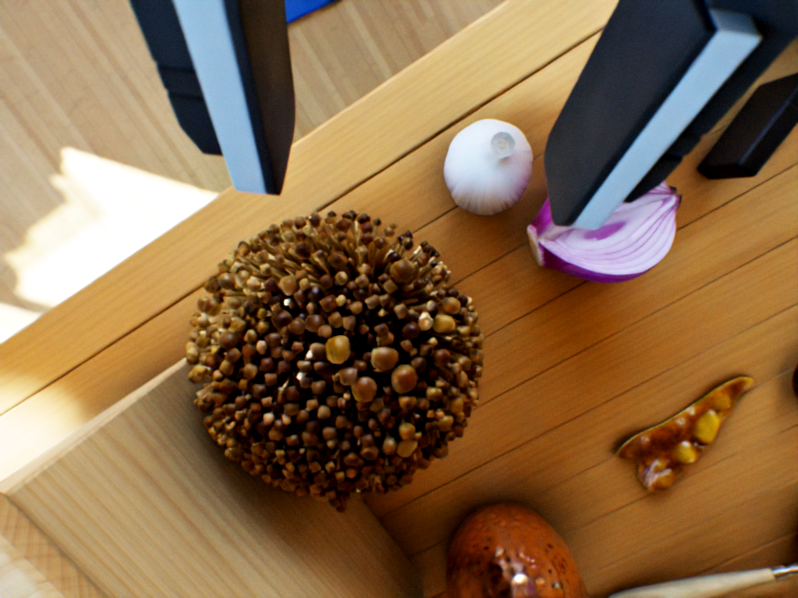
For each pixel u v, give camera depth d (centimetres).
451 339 19.5
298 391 18.3
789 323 30.1
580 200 7.1
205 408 20.3
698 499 33.7
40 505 14.3
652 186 7.3
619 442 32.6
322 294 18.1
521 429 32.4
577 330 30.5
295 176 28.2
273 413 18.9
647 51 5.7
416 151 27.7
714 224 28.6
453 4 104.5
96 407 32.5
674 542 34.6
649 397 31.6
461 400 20.0
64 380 32.0
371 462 19.8
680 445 31.9
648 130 5.9
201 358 22.1
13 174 115.7
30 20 106.6
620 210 24.5
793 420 31.9
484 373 31.4
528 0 25.6
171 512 18.5
